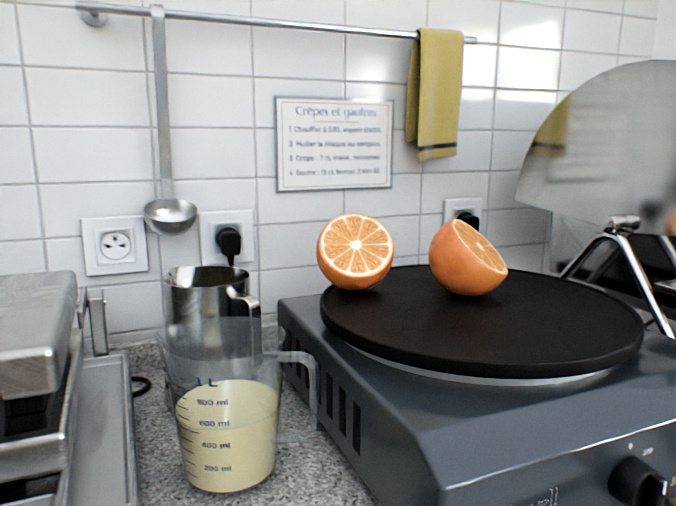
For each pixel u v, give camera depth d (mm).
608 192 714
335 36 821
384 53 859
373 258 646
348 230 664
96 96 709
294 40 797
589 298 647
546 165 812
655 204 653
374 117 870
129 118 730
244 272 701
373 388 475
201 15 697
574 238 801
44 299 461
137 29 712
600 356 473
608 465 440
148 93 733
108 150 728
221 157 790
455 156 953
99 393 538
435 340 512
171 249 789
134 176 748
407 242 950
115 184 740
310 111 825
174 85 744
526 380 479
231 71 771
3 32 655
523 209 1040
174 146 761
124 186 746
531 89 989
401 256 951
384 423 448
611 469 443
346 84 844
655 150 647
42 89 683
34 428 377
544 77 995
